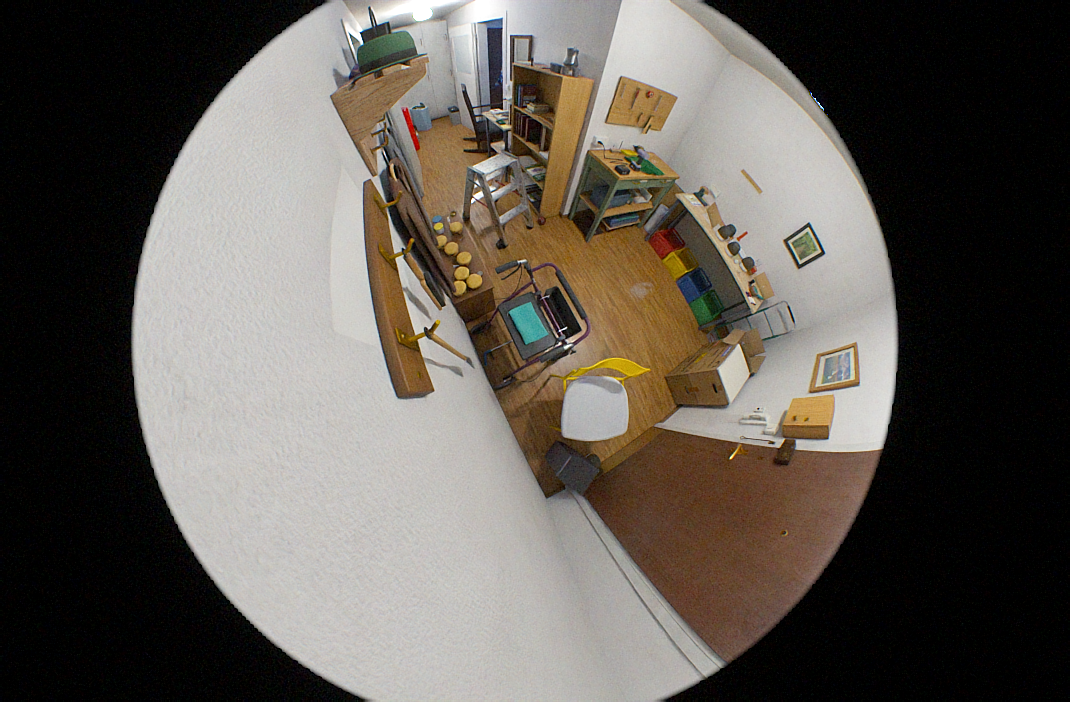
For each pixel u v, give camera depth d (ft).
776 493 0.903
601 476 4.391
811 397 1.195
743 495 1.371
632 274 6.539
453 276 4.673
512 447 3.540
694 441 3.367
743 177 2.860
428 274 1.390
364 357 0.615
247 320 0.193
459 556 0.486
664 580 1.100
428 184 7.439
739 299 5.089
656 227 6.114
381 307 0.803
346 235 0.702
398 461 0.537
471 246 4.885
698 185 4.622
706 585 0.667
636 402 5.527
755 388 3.137
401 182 1.578
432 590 0.283
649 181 4.344
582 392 4.059
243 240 0.176
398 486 0.468
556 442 5.100
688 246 6.504
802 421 1.148
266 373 0.219
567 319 4.620
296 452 0.224
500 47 3.807
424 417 0.889
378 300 0.811
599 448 5.210
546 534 2.053
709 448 2.821
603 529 2.678
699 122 2.928
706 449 2.864
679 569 1.119
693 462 2.829
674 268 6.343
